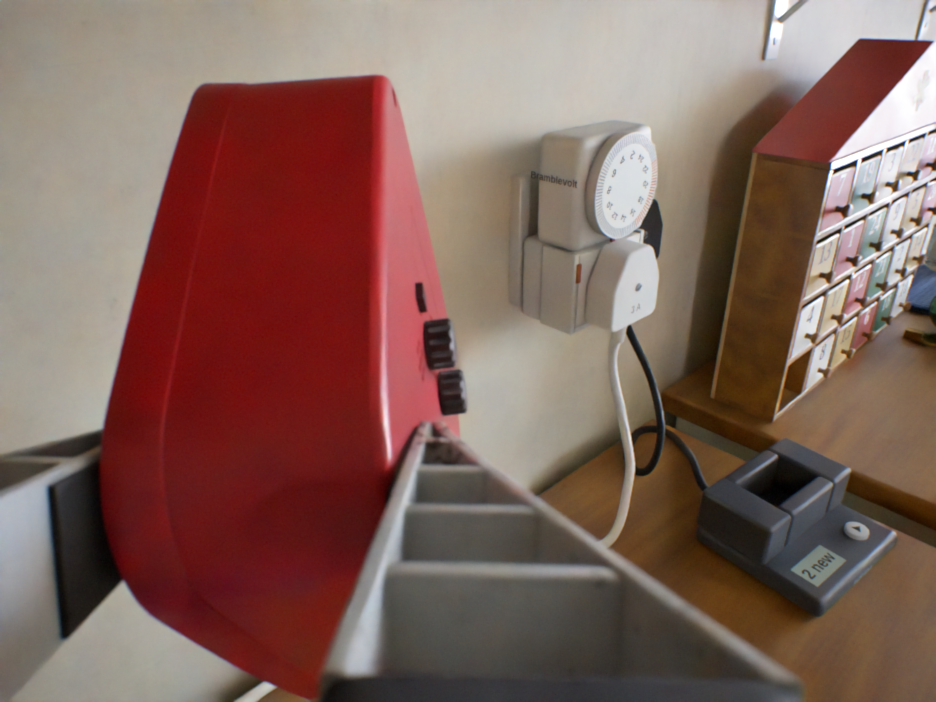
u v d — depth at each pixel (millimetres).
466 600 60
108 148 265
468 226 415
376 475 91
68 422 289
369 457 91
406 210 144
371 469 91
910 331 760
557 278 426
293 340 99
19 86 240
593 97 456
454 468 91
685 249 612
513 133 415
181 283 105
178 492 91
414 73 352
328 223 112
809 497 455
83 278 275
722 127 586
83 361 285
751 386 620
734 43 555
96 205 269
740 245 584
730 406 642
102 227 273
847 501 574
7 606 76
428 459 106
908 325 795
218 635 108
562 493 532
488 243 432
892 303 774
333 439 92
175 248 109
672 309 632
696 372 700
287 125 128
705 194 604
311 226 112
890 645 406
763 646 406
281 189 117
